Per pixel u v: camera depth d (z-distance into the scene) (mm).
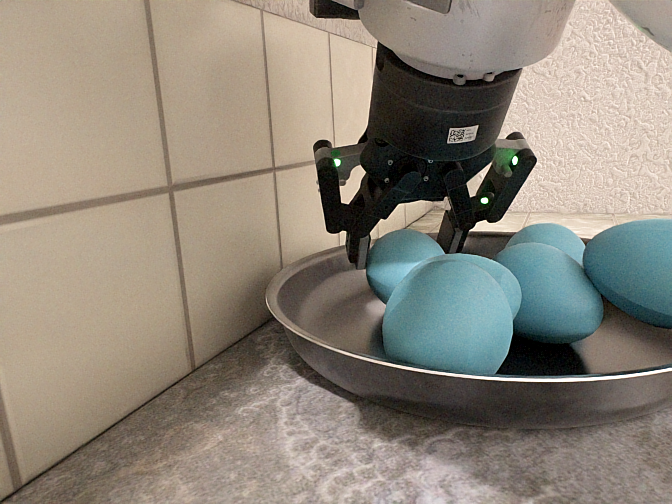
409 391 226
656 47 670
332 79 463
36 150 210
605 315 354
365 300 408
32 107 207
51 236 218
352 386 248
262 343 340
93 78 233
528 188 774
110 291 248
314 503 193
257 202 362
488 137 270
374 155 296
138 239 263
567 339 293
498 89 245
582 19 695
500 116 264
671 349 299
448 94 242
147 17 260
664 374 211
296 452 224
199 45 297
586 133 726
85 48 228
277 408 260
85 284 235
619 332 326
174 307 290
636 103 694
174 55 279
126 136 252
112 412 253
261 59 357
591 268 288
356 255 370
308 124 425
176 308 291
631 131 704
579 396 208
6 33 196
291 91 397
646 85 684
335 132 475
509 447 220
